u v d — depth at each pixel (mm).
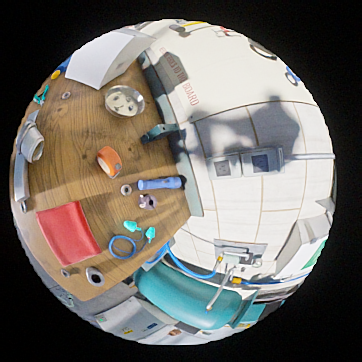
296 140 125
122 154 280
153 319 381
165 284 596
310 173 105
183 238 701
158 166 382
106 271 187
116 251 233
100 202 225
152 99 370
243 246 380
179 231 692
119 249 241
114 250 229
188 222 589
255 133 226
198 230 562
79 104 152
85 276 128
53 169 126
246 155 230
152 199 300
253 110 195
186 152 401
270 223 272
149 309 607
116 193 262
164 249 684
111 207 247
